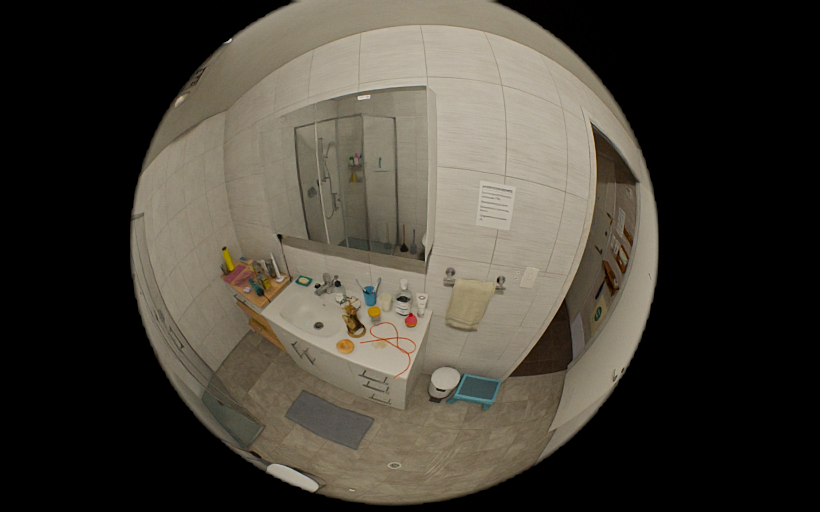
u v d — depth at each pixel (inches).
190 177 35.31
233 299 62.07
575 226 25.65
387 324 42.08
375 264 45.02
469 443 31.12
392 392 38.17
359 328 40.38
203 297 47.72
